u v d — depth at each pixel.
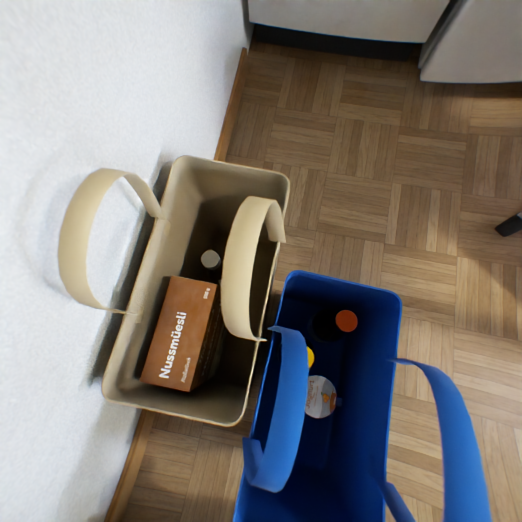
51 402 0.325
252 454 0.329
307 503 0.457
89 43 0.287
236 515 0.363
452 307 0.676
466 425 0.229
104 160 0.325
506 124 0.786
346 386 0.571
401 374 0.642
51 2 0.256
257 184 0.471
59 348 0.316
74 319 0.328
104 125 0.316
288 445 0.220
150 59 0.380
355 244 0.713
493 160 0.764
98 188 0.240
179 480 0.598
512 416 0.626
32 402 0.302
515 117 0.790
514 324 0.667
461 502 0.214
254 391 0.634
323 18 0.706
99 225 0.336
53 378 0.318
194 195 0.531
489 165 0.760
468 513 0.213
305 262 0.703
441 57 0.704
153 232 0.404
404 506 0.319
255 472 0.287
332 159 0.770
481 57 0.701
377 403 0.420
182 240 0.521
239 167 0.431
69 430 0.368
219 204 0.567
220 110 0.694
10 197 0.234
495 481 0.602
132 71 0.348
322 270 0.698
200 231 0.613
